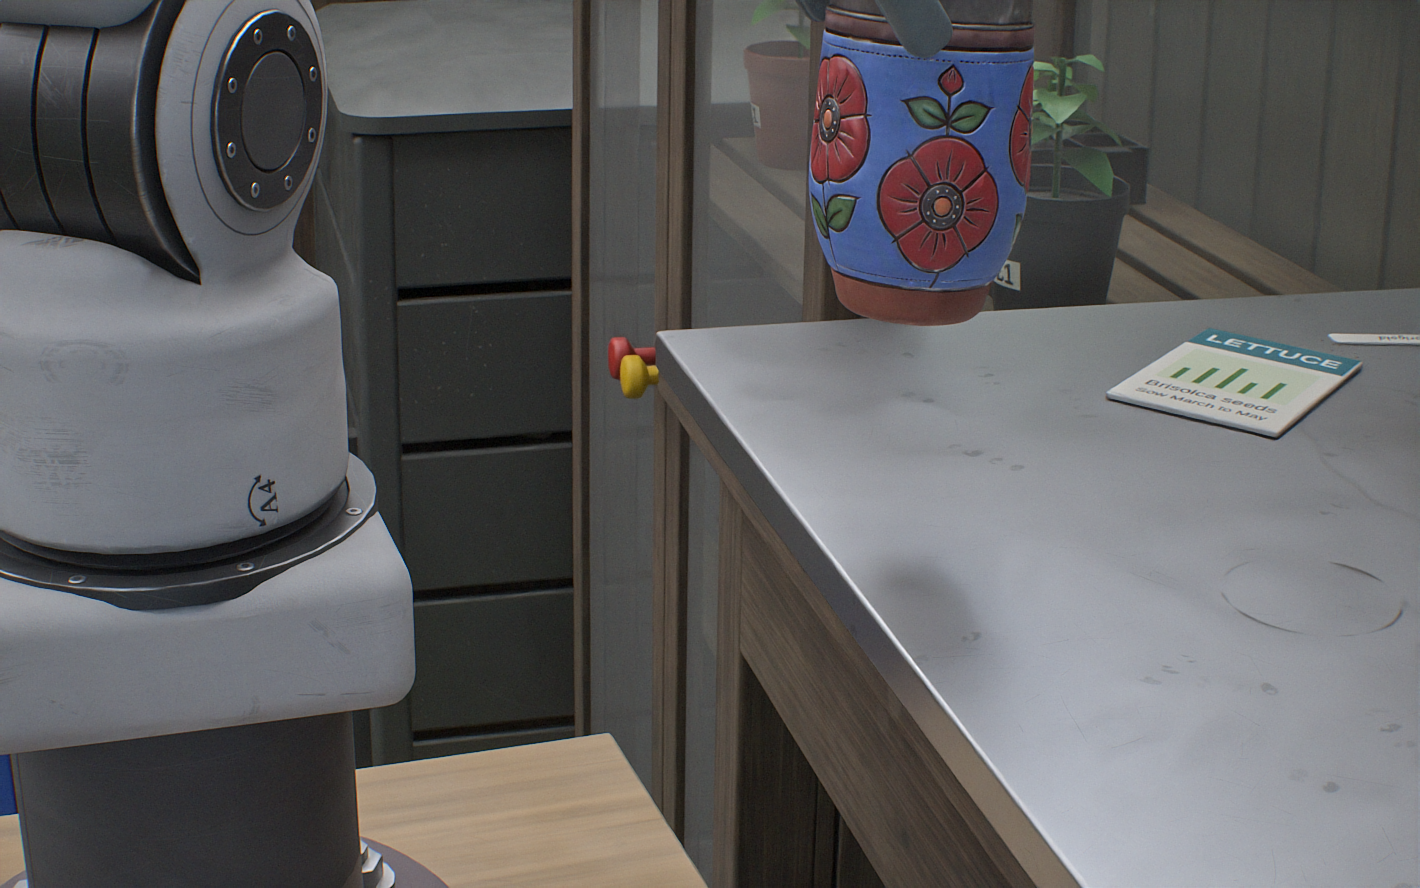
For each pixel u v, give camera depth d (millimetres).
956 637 688
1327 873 549
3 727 490
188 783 523
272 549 522
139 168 471
